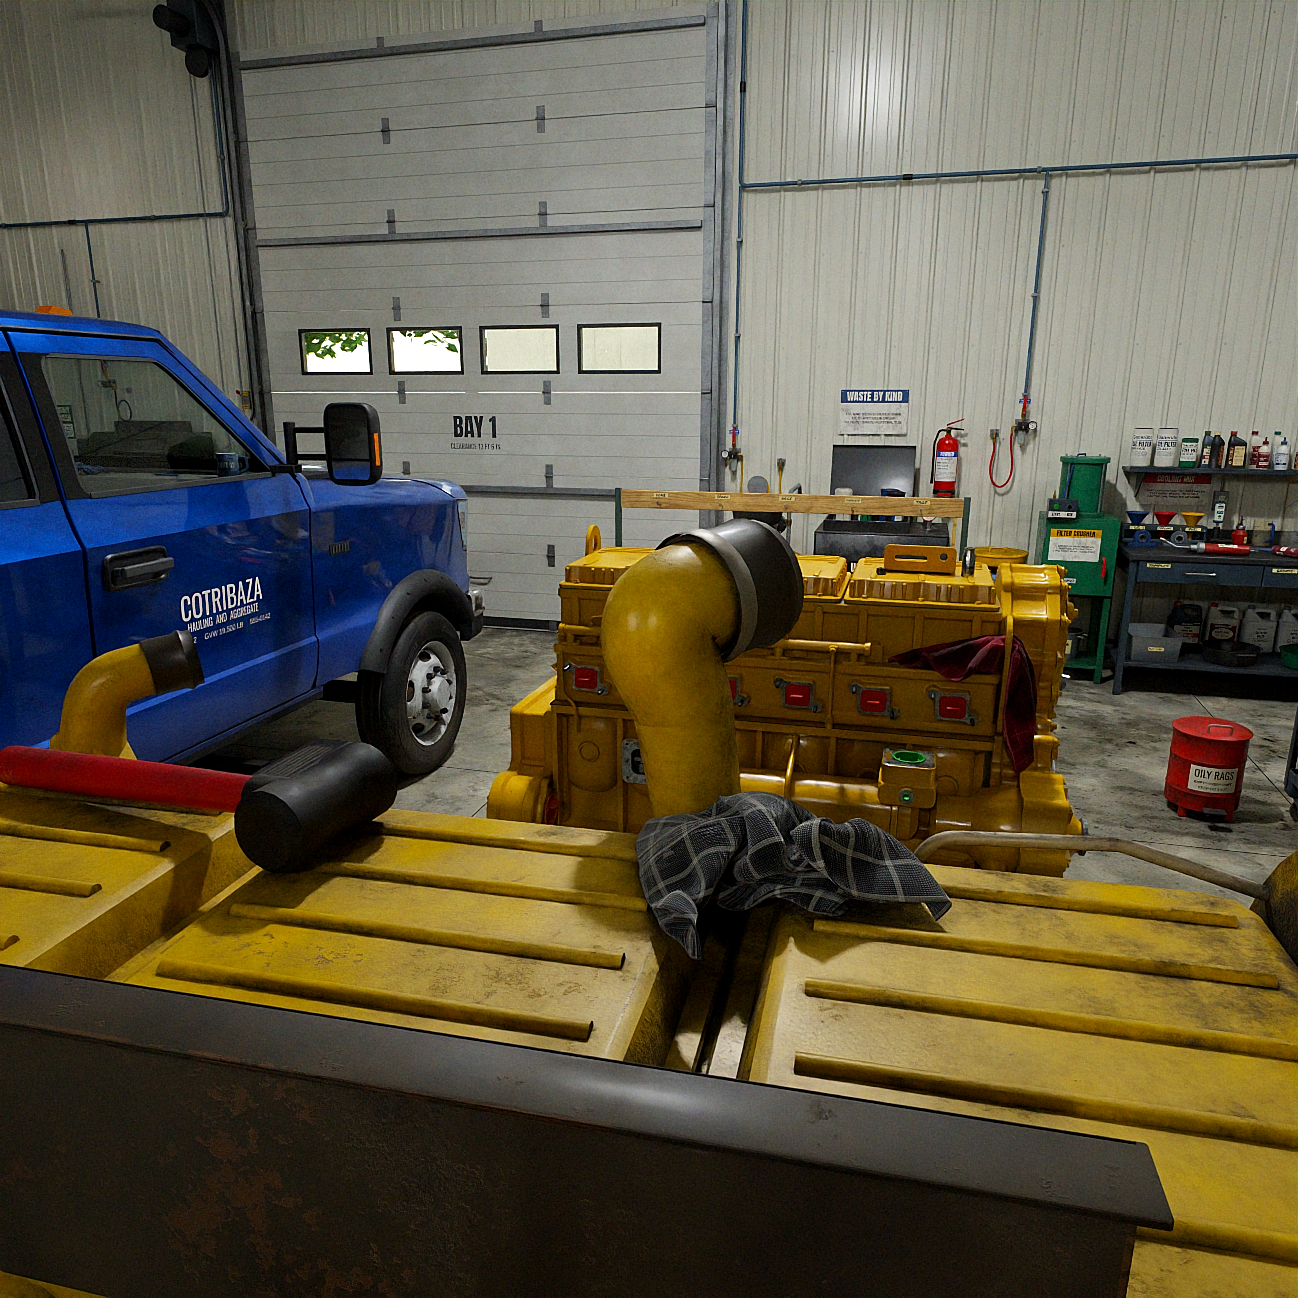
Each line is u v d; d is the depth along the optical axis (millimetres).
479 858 706
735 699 2670
